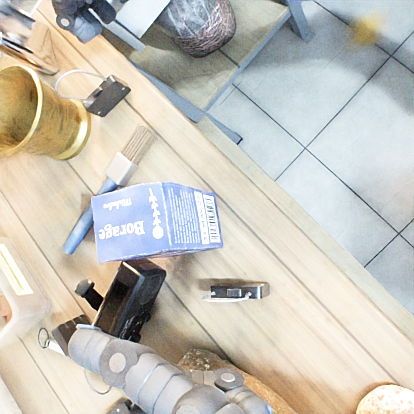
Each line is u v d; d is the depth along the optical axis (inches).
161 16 42.38
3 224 24.30
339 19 52.18
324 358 16.61
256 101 55.97
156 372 7.70
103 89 20.05
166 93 37.31
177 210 14.99
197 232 16.18
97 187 21.65
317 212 51.85
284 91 54.51
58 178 22.77
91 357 8.41
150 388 7.53
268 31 47.05
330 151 51.67
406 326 35.70
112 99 20.92
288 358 17.19
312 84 53.09
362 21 50.87
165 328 19.55
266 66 55.72
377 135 49.54
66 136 20.78
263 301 17.78
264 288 16.81
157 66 52.26
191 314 19.07
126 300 17.60
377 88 49.83
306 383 16.82
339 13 52.20
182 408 7.05
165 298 19.65
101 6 17.26
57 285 22.32
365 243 49.34
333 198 51.18
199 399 7.10
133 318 18.48
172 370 7.82
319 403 16.56
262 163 55.09
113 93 20.56
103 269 21.16
